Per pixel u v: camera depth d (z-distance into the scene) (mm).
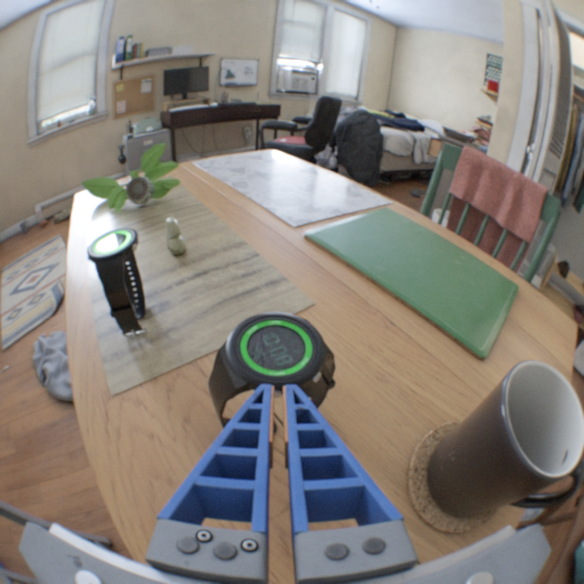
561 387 113
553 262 1403
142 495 136
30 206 1846
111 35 1347
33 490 466
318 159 3034
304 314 288
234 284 313
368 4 2282
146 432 175
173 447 170
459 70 2734
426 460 169
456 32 2308
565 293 1568
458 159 644
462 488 116
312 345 141
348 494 57
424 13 2060
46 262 1487
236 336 141
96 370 207
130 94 1955
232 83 2505
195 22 1780
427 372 240
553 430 111
